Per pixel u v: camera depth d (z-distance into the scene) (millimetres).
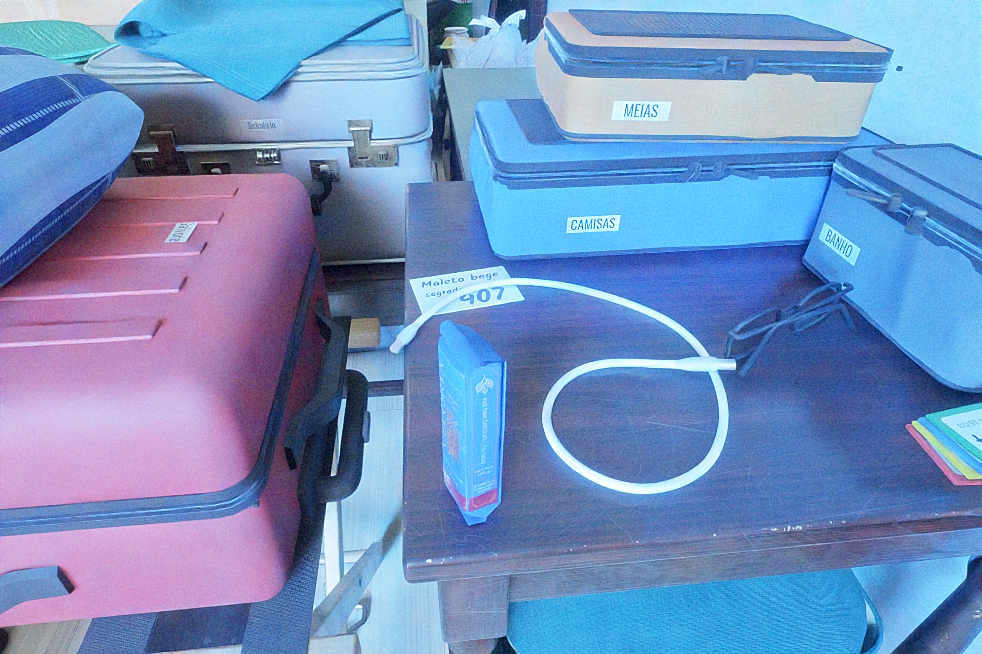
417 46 786
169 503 367
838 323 497
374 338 762
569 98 514
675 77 498
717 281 549
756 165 540
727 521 338
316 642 441
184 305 401
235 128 710
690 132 528
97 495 358
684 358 457
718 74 499
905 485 360
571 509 344
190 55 668
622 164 523
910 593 669
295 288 526
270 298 448
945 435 378
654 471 367
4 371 344
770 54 492
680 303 519
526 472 366
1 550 377
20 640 929
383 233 811
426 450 379
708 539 332
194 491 365
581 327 489
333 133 726
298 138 724
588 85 500
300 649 435
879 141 567
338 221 793
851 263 503
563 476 363
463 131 1223
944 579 622
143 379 341
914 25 619
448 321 297
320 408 495
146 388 337
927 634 533
